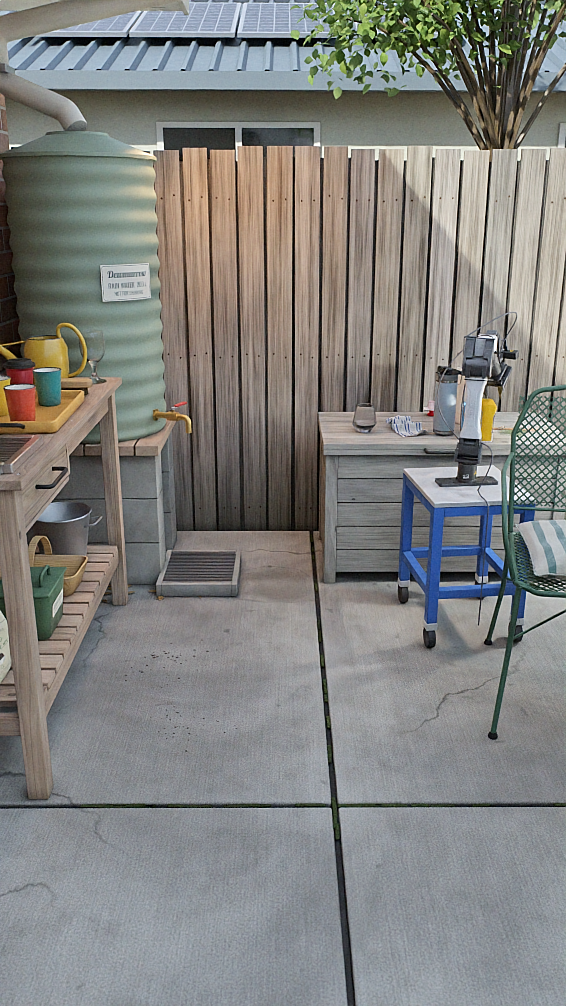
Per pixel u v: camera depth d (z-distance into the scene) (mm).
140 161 2857
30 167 2743
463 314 3505
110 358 2948
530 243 3413
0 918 1708
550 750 2245
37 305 2906
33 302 2915
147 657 2707
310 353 3555
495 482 2769
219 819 1987
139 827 1961
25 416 2157
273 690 2523
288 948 1640
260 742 2276
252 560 3460
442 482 2764
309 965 1603
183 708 2430
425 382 3598
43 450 1985
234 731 2323
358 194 3348
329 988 1556
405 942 1654
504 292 3477
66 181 2742
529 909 1733
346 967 1613
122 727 2340
